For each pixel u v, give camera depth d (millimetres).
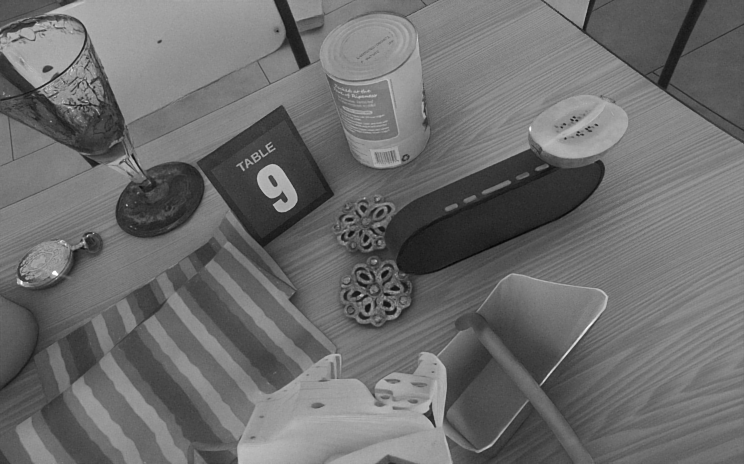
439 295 379
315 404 173
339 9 1876
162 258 458
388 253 408
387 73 370
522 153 346
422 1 1791
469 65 500
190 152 524
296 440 165
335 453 165
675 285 347
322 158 479
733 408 306
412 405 171
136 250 469
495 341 86
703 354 323
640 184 392
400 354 362
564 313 271
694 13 1057
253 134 395
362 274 403
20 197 1707
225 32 759
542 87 464
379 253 410
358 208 432
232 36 765
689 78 1365
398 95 390
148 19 712
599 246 373
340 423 163
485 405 331
